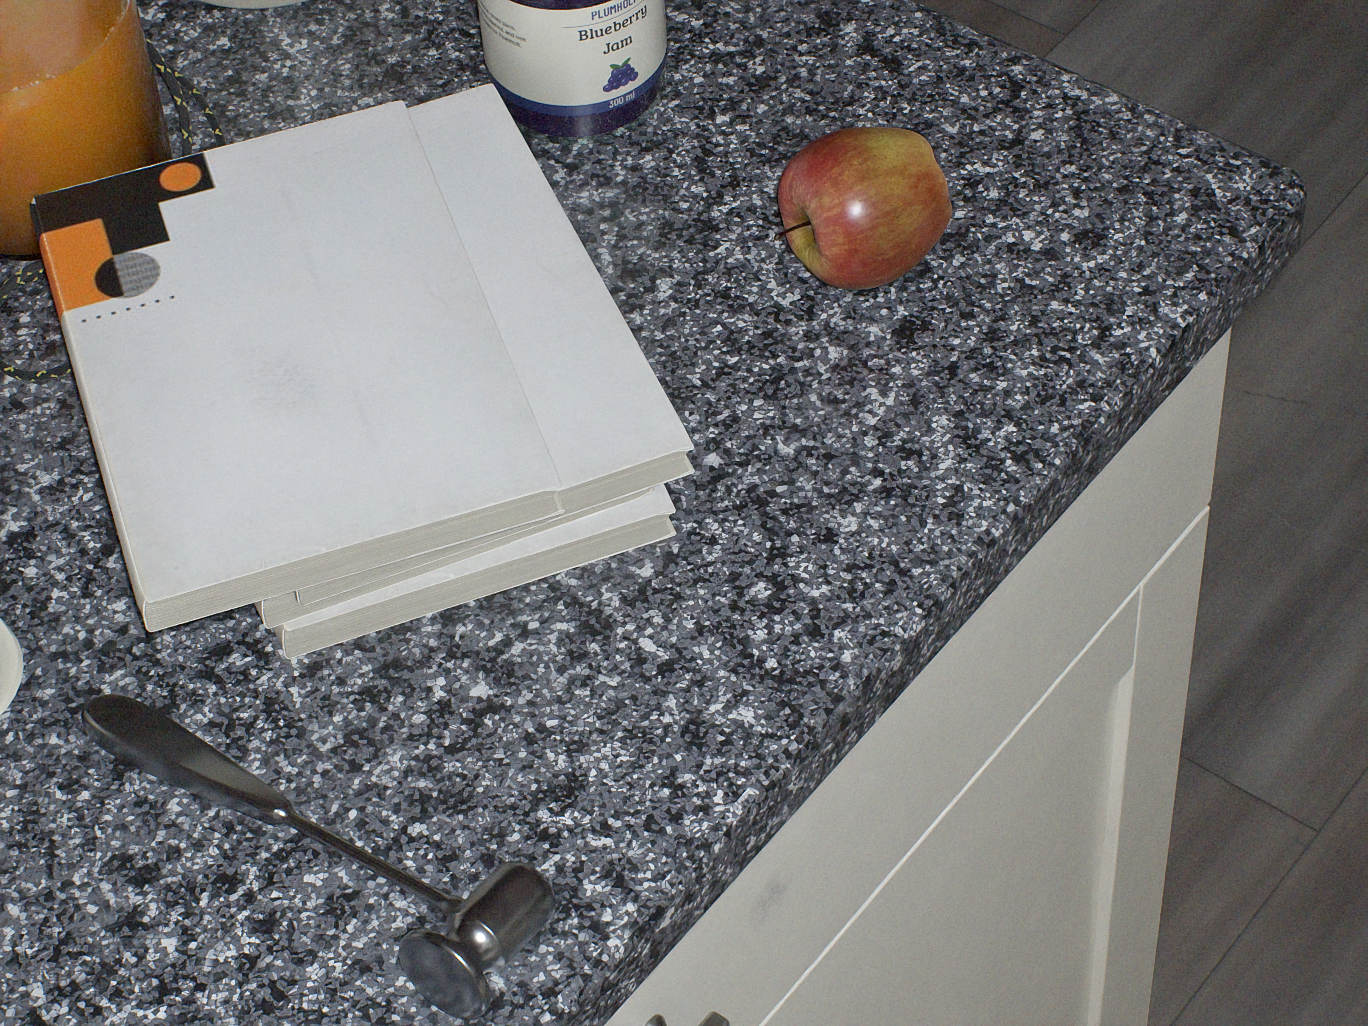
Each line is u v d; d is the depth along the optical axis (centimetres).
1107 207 114.3
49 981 93.9
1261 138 249.3
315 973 93.5
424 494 98.6
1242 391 230.4
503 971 93.2
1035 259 112.7
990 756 122.1
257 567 96.9
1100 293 111.3
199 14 125.3
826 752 100.1
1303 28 258.2
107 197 109.2
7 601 104.4
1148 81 254.8
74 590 104.6
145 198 109.0
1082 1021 155.2
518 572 103.0
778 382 109.2
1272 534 220.8
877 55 121.0
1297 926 198.2
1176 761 144.6
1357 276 237.9
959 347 109.9
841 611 101.9
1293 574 218.1
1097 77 255.6
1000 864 131.6
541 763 98.4
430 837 96.7
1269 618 215.6
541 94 116.2
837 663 100.4
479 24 123.8
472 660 101.4
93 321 104.9
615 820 96.7
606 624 102.1
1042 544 115.1
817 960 116.2
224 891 95.8
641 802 97.1
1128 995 157.7
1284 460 225.5
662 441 101.6
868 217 107.7
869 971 121.7
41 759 99.7
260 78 122.3
